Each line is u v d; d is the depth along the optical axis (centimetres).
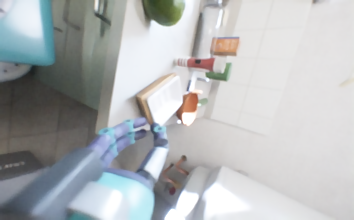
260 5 61.2
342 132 47.9
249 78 63.3
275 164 58.3
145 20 22.7
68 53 40.1
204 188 43.4
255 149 62.4
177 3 18.9
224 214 34.0
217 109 71.3
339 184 48.2
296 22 54.4
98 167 6.7
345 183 47.4
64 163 5.6
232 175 46.0
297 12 54.3
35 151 78.2
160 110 30.0
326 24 50.4
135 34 21.6
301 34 54.1
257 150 62.0
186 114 45.0
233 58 67.3
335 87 49.0
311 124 52.3
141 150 103.4
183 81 41.6
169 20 20.5
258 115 61.2
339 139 48.3
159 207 83.4
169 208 84.3
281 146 57.2
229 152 68.6
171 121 41.4
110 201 5.8
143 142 102.3
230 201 36.4
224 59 26.9
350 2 47.2
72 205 5.1
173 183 70.2
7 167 58.7
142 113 28.3
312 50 52.3
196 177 48.3
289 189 55.7
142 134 16.5
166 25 21.9
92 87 32.1
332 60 49.4
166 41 29.1
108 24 27.6
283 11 56.7
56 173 5.1
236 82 66.4
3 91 62.4
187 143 81.8
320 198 50.8
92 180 6.3
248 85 63.5
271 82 58.7
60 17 43.9
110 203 5.8
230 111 67.8
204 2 40.3
